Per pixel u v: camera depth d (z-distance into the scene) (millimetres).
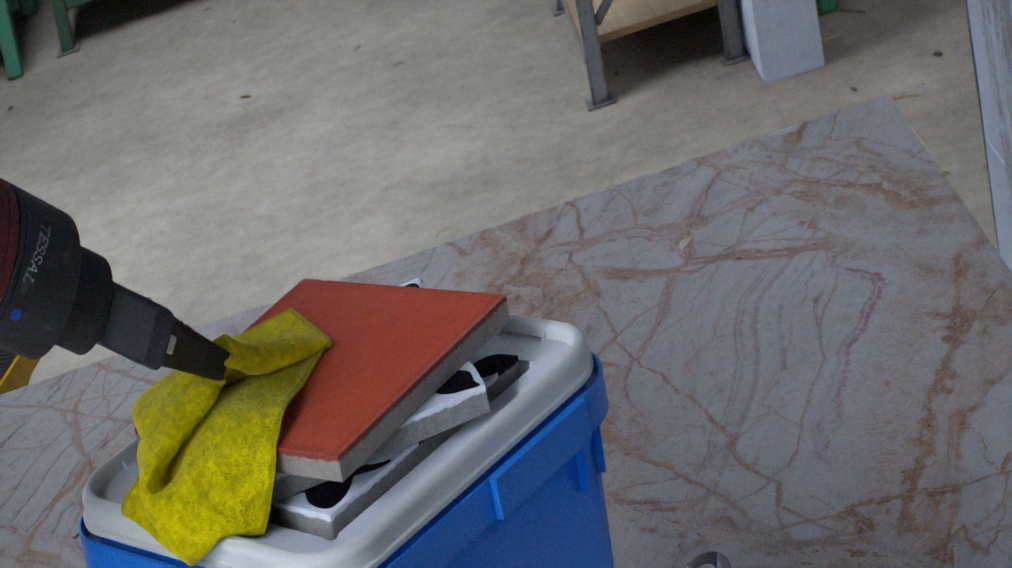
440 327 1866
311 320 1934
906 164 2900
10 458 2878
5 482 2829
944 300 2601
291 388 1829
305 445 1766
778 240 2823
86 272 1720
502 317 1882
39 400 2991
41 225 1685
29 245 1672
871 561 2232
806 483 2373
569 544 1876
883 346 2555
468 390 1813
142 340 1724
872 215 2813
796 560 2267
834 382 2520
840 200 2867
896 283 2661
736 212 2913
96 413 2918
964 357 2491
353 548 1709
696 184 3008
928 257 2691
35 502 2766
